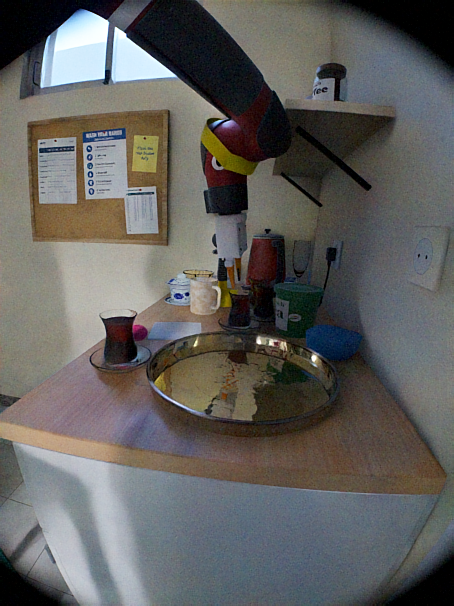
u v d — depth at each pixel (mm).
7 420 340
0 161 1308
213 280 855
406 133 446
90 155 1231
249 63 367
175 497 332
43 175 1280
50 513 377
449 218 334
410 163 436
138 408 390
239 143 495
